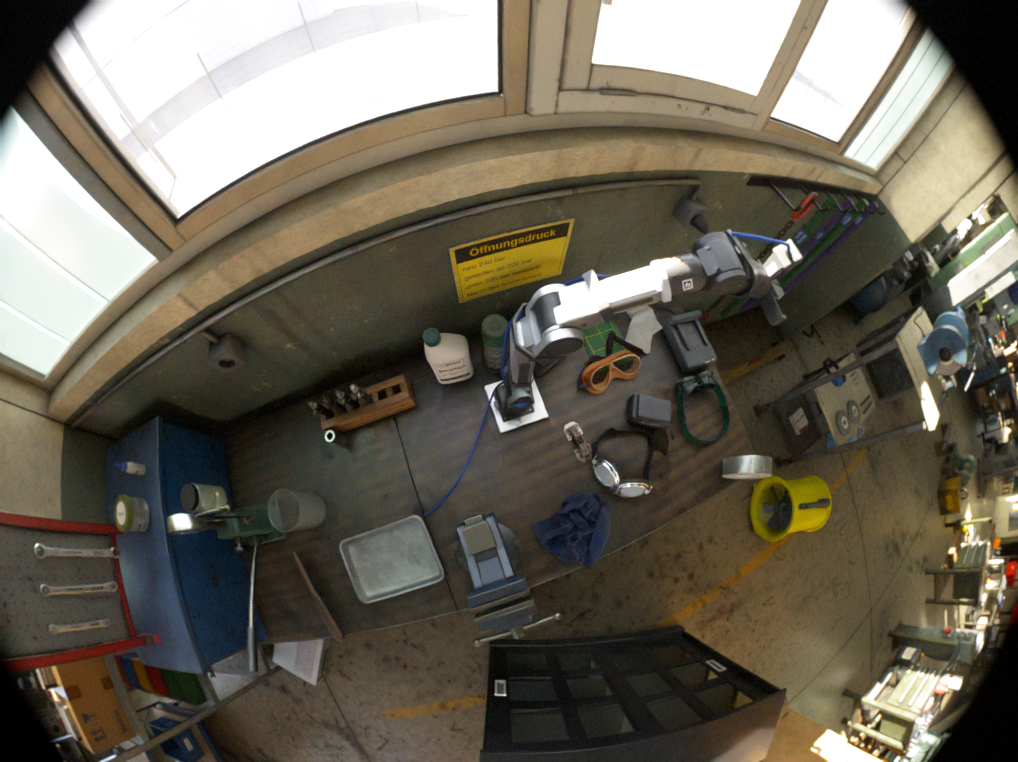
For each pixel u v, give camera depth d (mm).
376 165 458
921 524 1283
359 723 1168
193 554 535
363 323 752
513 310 964
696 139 517
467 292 792
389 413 842
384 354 926
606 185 565
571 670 1054
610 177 560
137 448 529
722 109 446
